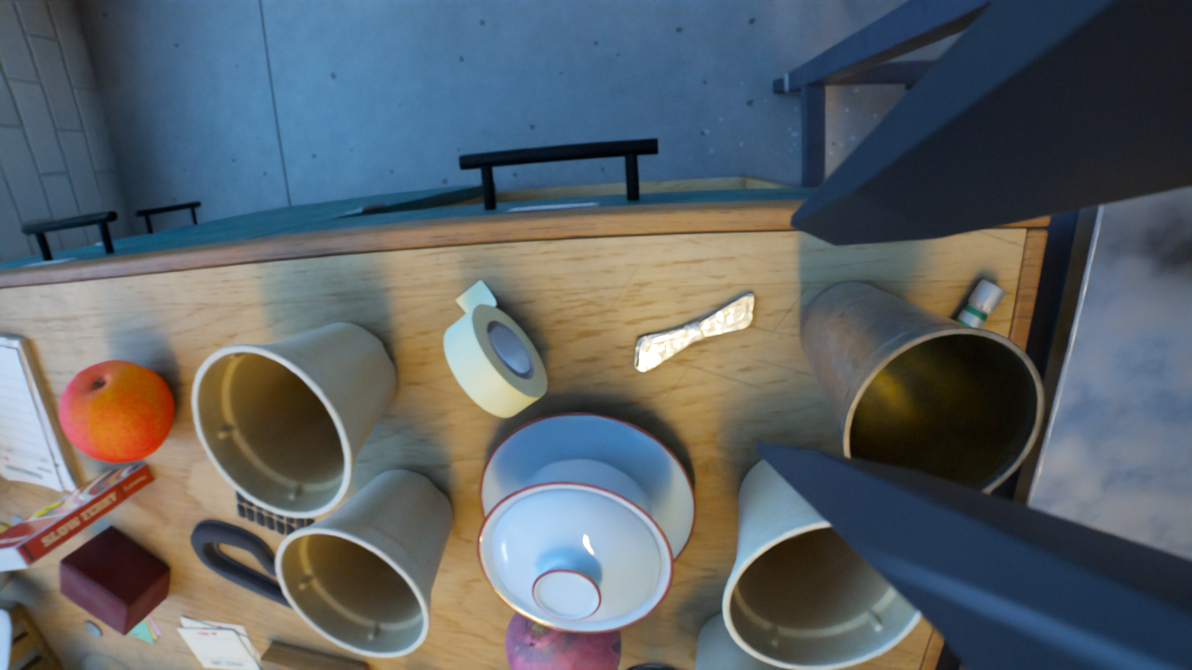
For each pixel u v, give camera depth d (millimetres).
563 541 246
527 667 288
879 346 170
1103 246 256
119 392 301
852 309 211
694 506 289
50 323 365
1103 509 304
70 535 323
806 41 958
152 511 413
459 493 338
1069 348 277
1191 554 303
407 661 409
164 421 332
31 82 1103
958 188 57
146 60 1208
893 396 231
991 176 54
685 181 1009
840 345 198
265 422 288
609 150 379
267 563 390
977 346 176
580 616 244
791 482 63
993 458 169
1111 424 286
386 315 305
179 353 346
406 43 1094
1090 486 301
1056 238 286
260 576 407
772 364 274
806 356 269
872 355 169
